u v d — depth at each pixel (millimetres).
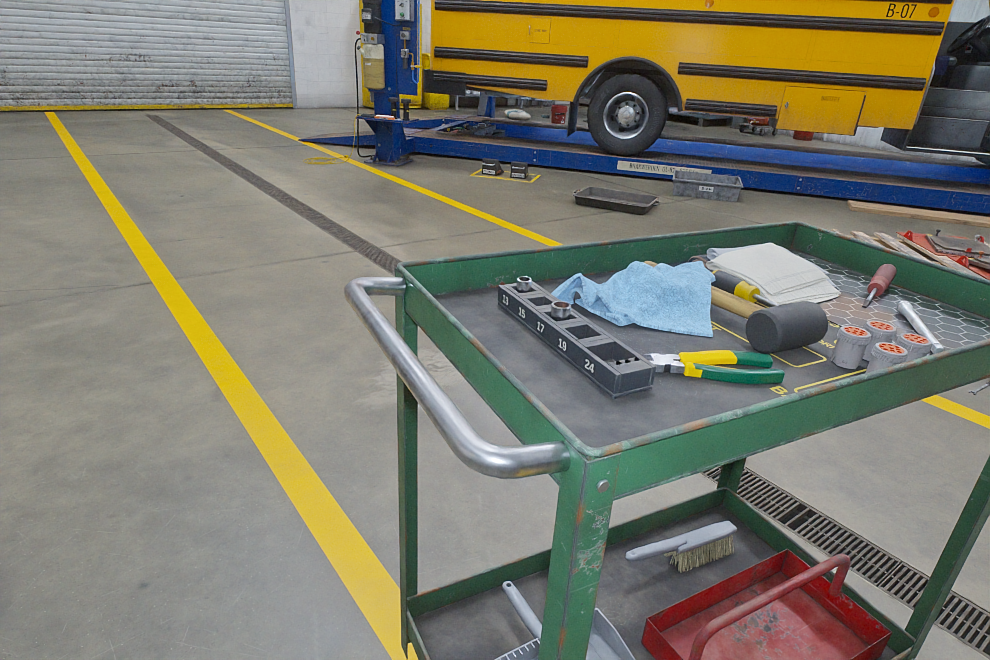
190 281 3080
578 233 4253
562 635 553
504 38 5993
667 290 842
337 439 1957
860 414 643
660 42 5634
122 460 1807
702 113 10756
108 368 2275
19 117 7525
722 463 562
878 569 1591
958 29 6625
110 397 2102
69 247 3431
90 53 8126
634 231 4379
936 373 684
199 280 3098
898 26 5091
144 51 8462
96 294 2873
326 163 5956
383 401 2174
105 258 3306
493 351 731
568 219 4578
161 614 1346
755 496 1819
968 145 5666
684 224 4633
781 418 576
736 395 669
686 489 1829
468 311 834
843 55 5287
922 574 1576
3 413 1985
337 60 10117
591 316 842
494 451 471
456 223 4311
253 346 2493
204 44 8857
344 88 10357
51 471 1746
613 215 4762
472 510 1697
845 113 5450
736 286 921
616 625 1149
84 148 6000
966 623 1445
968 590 1535
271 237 3794
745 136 9877
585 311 857
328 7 9731
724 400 658
